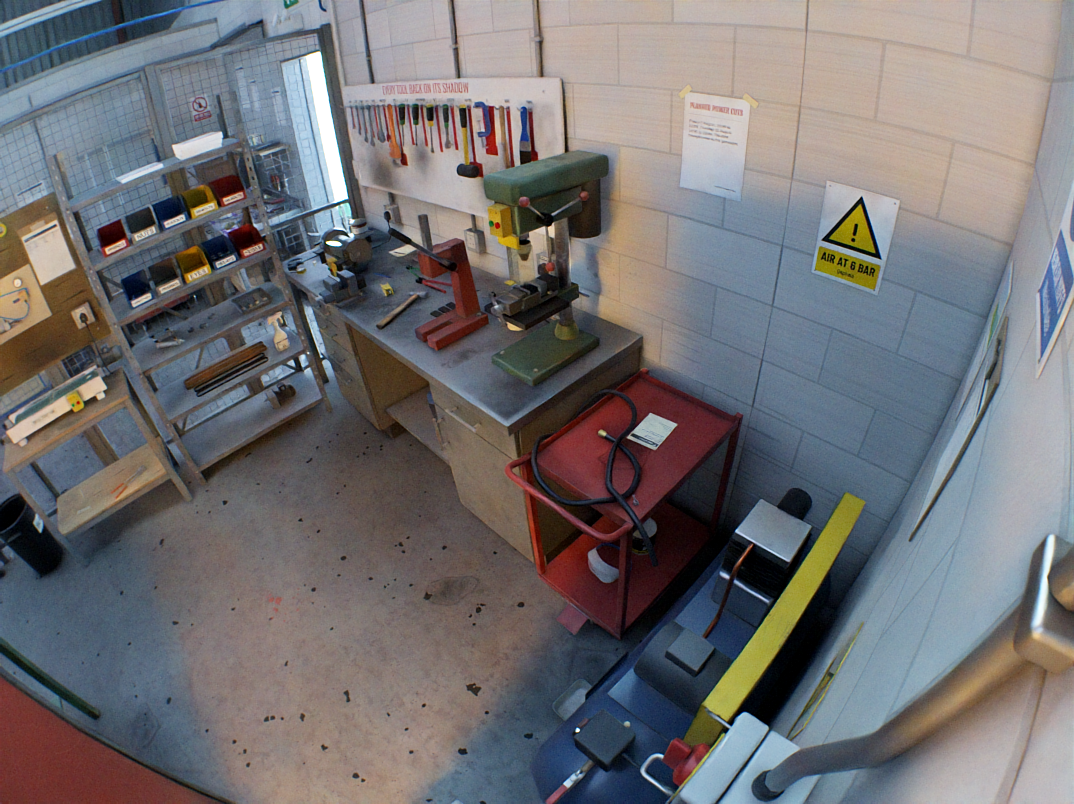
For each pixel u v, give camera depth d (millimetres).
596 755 980
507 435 1626
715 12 1187
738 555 1275
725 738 369
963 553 338
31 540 1869
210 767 1386
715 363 1803
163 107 2028
